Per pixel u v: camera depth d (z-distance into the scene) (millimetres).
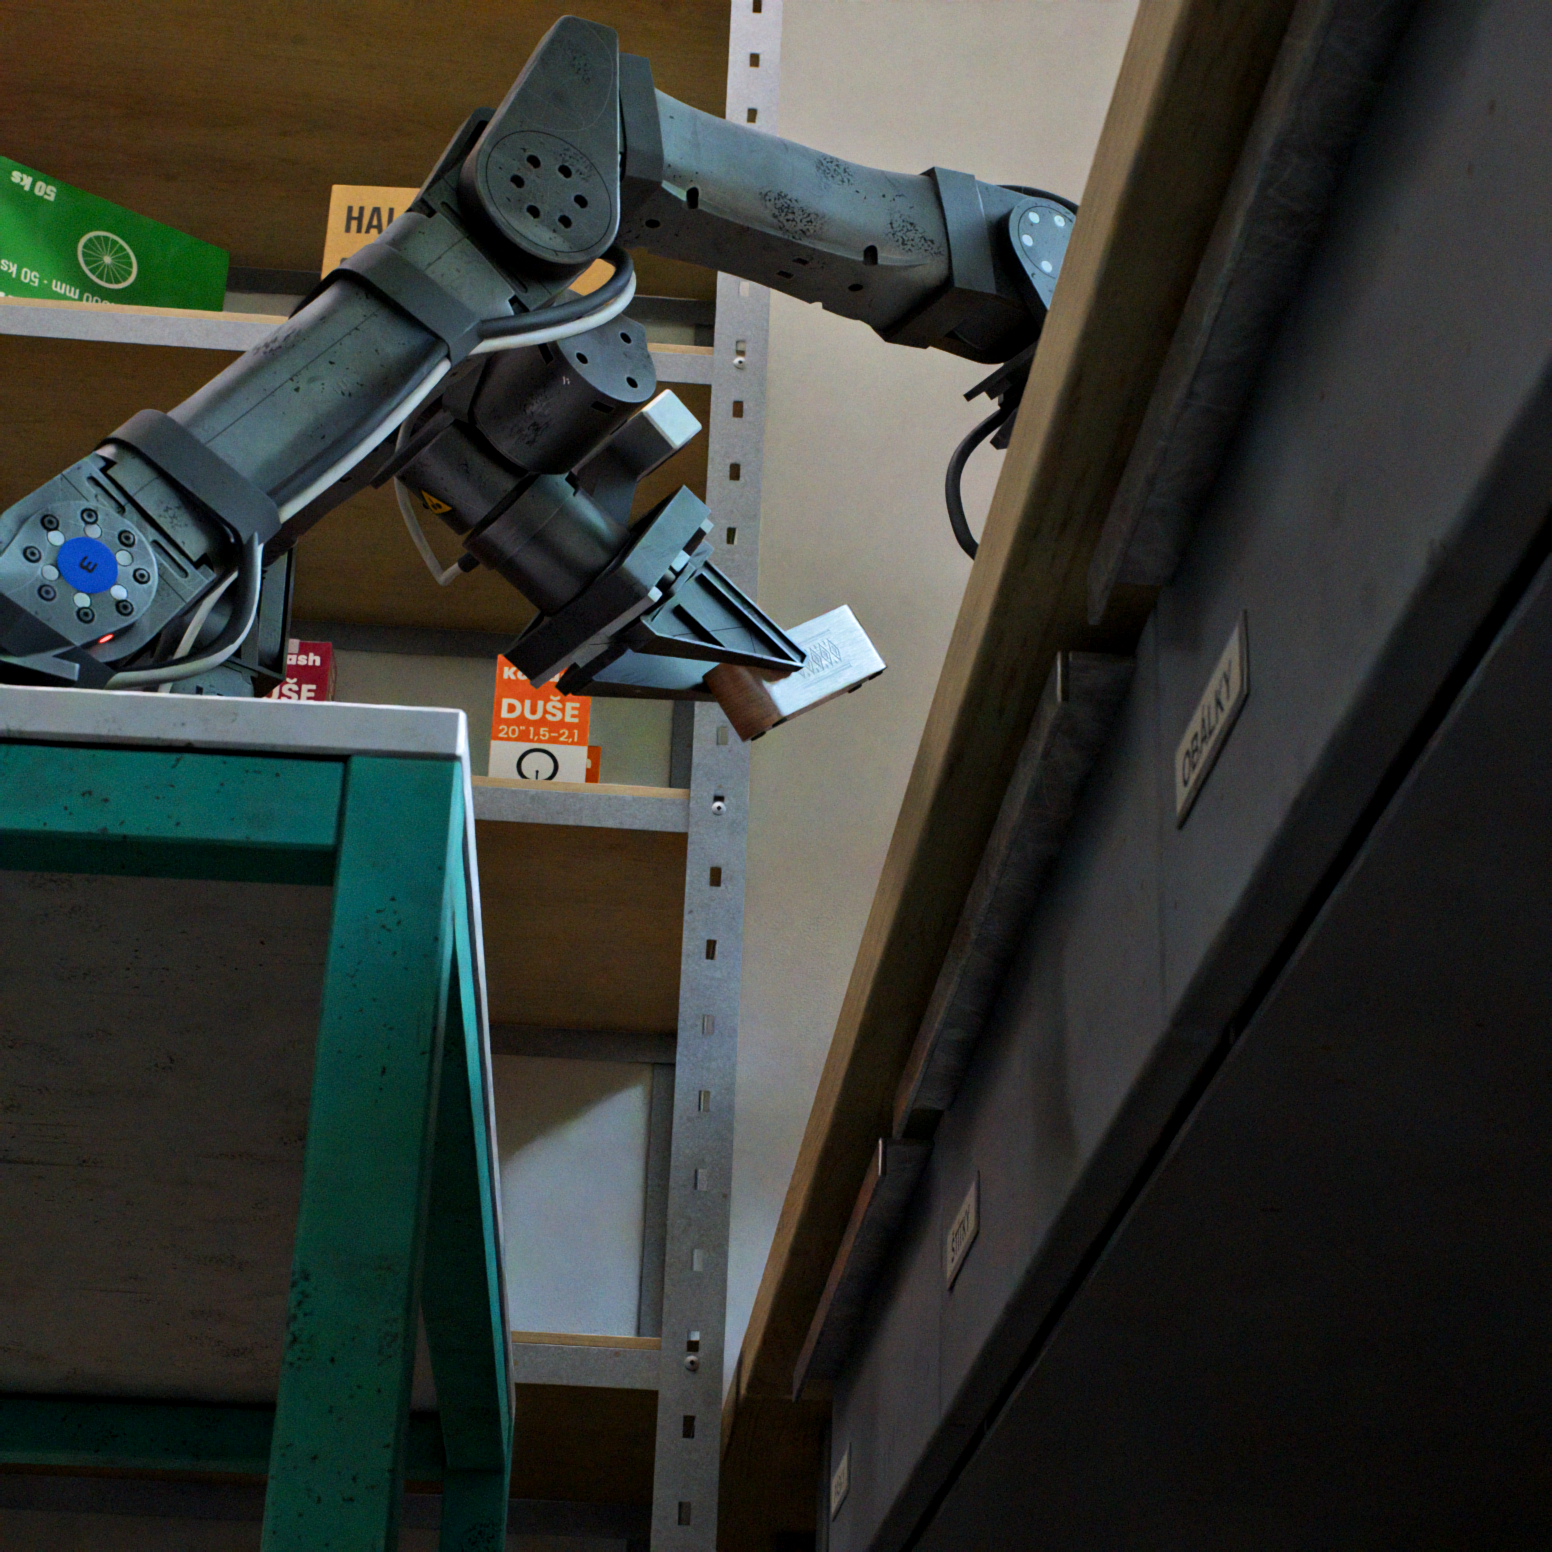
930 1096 1232
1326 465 673
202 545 1054
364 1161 795
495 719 2010
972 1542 1388
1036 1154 1015
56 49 2351
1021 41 2784
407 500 1483
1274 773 703
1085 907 951
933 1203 1281
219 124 2428
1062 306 792
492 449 1415
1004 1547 1395
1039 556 864
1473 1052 801
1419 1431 1171
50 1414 1526
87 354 2119
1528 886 702
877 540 2543
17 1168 1198
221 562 1061
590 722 2449
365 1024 811
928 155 2720
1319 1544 1364
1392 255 629
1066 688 884
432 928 824
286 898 942
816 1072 2334
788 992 2361
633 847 2017
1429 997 767
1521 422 537
